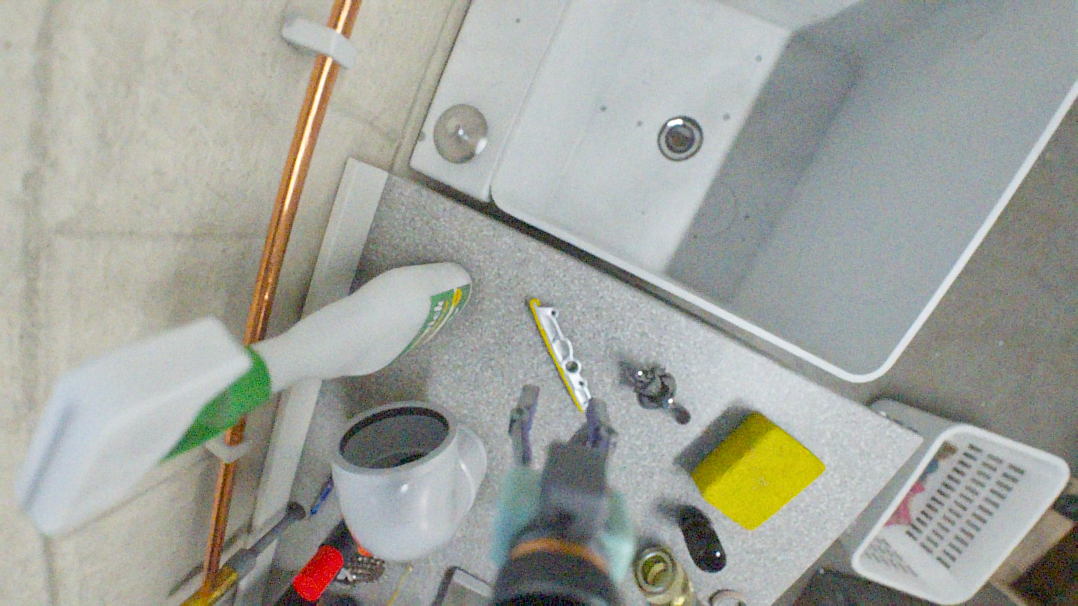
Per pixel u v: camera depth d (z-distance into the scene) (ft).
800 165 1.746
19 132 0.359
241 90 0.586
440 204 1.052
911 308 0.939
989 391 3.084
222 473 0.846
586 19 1.157
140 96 0.455
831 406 0.885
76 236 0.456
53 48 0.354
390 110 1.000
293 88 0.680
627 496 1.065
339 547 0.981
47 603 0.617
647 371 0.927
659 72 1.834
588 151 1.990
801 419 0.909
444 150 1.132
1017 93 0.865
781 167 1.769
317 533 1.432
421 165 1.183
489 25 1.056
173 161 0.537
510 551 0.340
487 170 1.133
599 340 1.007
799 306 1.401
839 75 1.634
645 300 0.960
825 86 1.657
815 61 1.649
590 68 1.522
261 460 1.188
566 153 1.932
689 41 1.773
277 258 0.703
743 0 1.615
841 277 1.247
